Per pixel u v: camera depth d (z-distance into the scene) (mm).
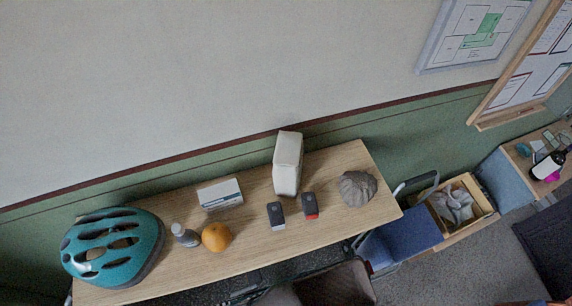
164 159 573
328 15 409
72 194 555
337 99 602
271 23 392
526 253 1769
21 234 607
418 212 1290
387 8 427
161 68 391
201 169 654
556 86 953
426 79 643
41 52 289
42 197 521
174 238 612
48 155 437
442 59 567
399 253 1176
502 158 1438
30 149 407
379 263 1353
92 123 424
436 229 1236
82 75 345
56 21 268
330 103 606
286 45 436
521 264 1724
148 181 620
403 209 1667
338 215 647
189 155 592
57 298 1176
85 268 459
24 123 361
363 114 685
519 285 1636
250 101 520
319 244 607
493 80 755
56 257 795
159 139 520
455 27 488
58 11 260
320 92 564
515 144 1425
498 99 868
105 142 471
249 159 688
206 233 557
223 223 635
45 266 827
